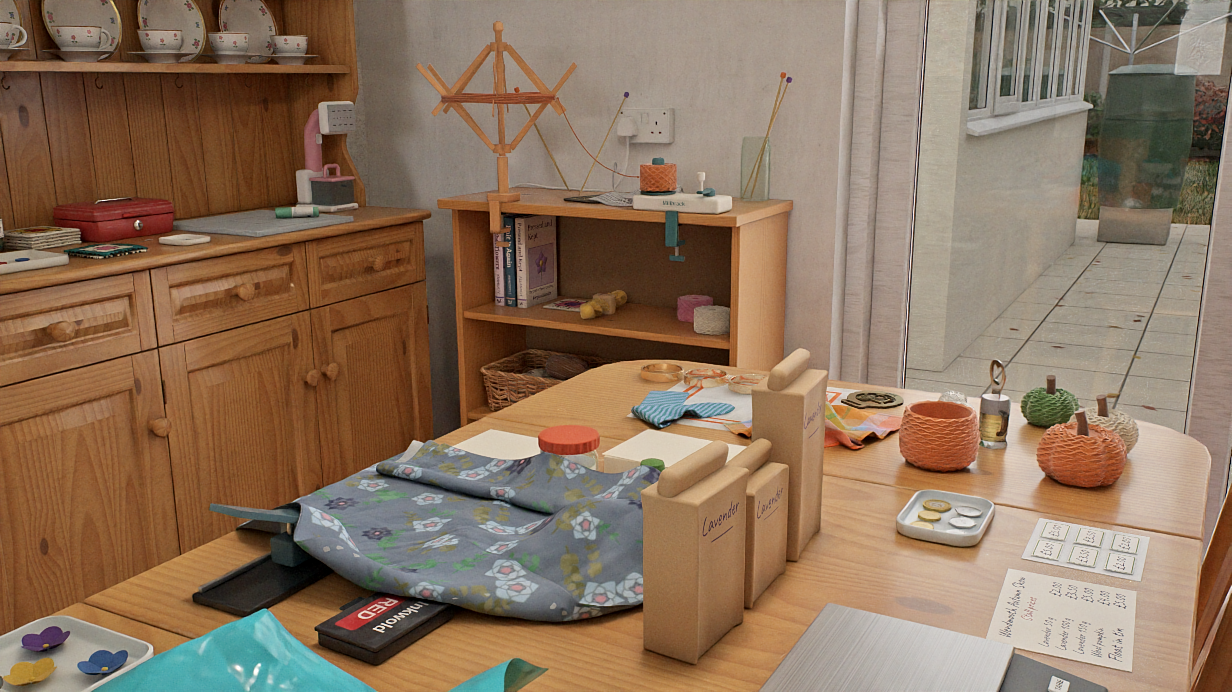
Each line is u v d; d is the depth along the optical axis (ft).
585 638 2.924
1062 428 4.041
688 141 9.067
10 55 6.933
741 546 2.925
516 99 8.163
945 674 2.530
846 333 9.073
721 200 7.807
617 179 9.464
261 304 7.862
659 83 9.081
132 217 8.210
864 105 8.601
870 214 8.837
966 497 3.775
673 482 2.686
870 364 9.256
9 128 7.506
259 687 2.213
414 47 10.197
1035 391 4.677
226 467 7.755
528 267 9.317
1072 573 3.291
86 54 7.305
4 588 6.413
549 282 9.638
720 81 8.820
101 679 2.736
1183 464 4.205
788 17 8.444
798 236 8.783
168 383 7.239
